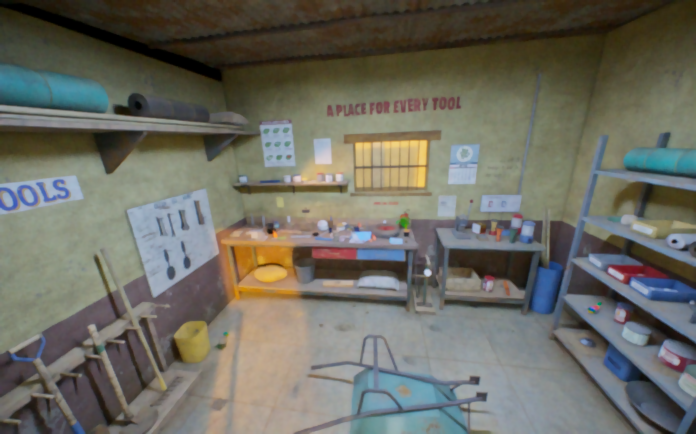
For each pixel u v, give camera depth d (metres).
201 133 2.340
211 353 2.470
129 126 1.536
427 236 3.244
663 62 1.873
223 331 2.755
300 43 2.324
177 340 2.276
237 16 1.708
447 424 1.602
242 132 2.754
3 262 1.315
